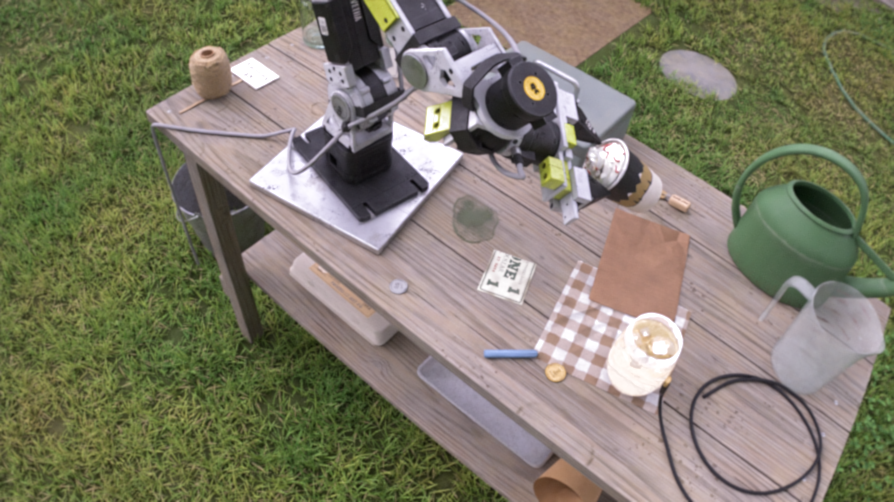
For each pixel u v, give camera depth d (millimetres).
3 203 1807
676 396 792
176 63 2330
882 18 3459
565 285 890
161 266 1731
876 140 2526
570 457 736
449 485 1446
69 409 1450
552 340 830
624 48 2643
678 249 951
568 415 765
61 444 1362
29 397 1444
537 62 1020
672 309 876
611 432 754
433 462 1466
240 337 1638
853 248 810
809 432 766
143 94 2228
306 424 1478
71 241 1776
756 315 886
